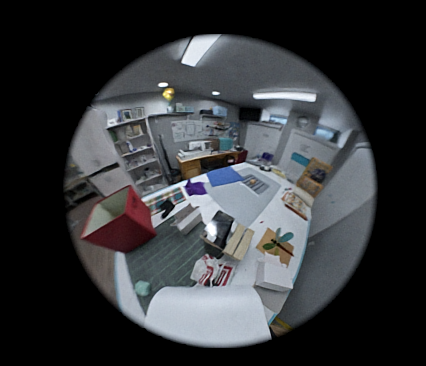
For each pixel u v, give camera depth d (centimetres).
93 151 43.8
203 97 134.2
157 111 102.7
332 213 61.4
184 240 40.3
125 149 101.0
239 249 31.1
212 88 97.9
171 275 24.8
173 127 145.7
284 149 187.0
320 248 49.1
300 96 52.8
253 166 129.0
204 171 235.6
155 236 38.3
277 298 16.4
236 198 69.7
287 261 30.5
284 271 22.1
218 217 39.8
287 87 51.7
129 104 60.0
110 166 90.7
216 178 90.6
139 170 133.8
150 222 40.8
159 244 35.3
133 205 28.2
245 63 33.4
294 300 26.2
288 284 16.3
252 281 25.5
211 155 196.6
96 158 51.8
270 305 14.7
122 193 31.3
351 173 43.8
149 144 129.5
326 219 68.3
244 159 209.1
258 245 40.2
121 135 81.5
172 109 109.5
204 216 54.7
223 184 83.0
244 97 126.6
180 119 144.2
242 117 215.3
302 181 79.2
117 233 18.9
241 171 109.4
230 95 125.9
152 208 53.6
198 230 46.2
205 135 208.3
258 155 234.4
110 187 89.8
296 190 75.8
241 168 117.7
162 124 127.1
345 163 59.6
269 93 81.6
